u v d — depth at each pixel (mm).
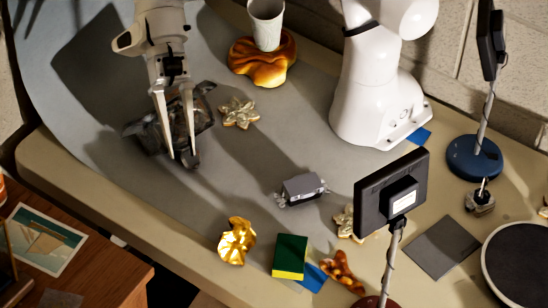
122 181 1978
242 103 2126
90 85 2077
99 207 1934
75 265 1781
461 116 2153
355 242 1915
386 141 2079
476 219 1970
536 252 1871
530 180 2045
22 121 2064
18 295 1711
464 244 1924
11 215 1842
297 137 2083
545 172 2061
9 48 1930
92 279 1764
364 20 1933
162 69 1720
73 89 2048
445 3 2035
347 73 1999
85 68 2073
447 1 2029
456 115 2154
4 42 1910
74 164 2001
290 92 2168
